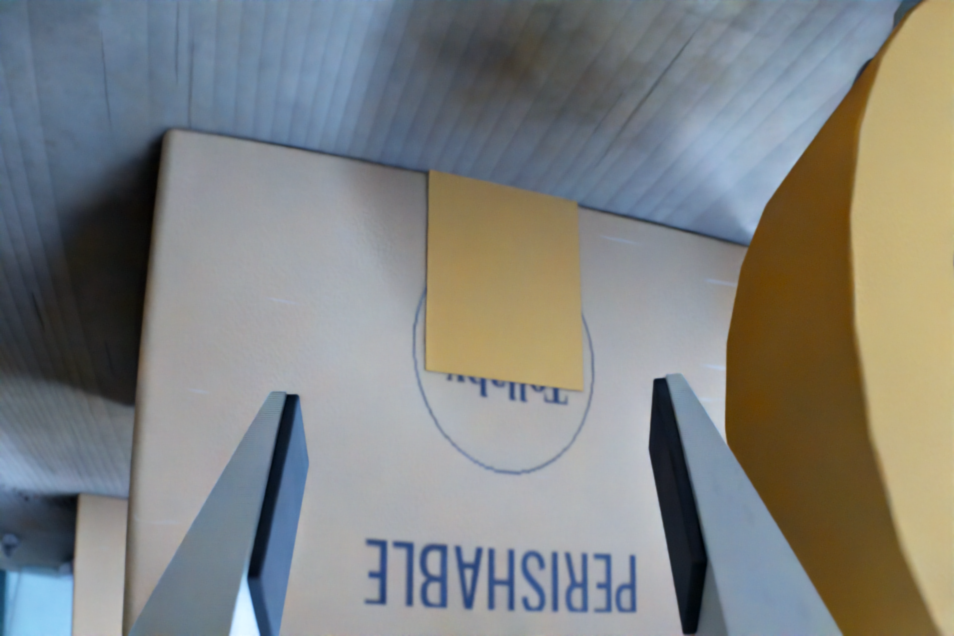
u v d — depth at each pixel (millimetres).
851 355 114
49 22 203
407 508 244
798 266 134
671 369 284
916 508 108
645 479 271
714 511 111
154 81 228
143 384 227
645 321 285
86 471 650
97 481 680
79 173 268
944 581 106
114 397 478
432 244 265
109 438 558
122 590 713
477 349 262
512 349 265
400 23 211
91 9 200
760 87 228
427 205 268
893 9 194
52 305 363
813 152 146
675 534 117
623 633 257
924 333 115
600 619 255
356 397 246
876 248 117
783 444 136
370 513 240
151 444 224
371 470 243
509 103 240
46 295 354
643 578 263
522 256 274
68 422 528
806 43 210
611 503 265
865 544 115
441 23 211
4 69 218
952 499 109
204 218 243
